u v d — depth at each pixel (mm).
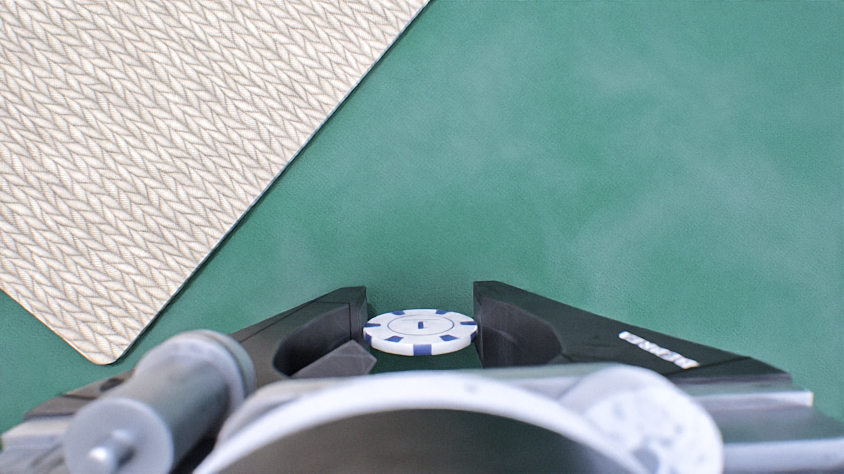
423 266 146
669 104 154
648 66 154
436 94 150
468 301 146
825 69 157
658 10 155
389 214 147
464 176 149
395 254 146
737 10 157
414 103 149
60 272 138
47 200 139
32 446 54
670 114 153
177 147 142
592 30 154
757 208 153
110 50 143
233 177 142
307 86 145
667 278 150
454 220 147
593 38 154
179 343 53
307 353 96
